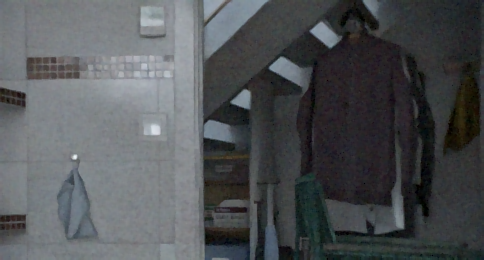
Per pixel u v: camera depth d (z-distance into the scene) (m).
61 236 1.993
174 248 1.965
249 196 4.257
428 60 4.297
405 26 4.366
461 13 4.225
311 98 3.692
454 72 4.215
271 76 4.035
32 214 2.002
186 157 1.964
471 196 4.165
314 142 3.670
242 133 4.831
